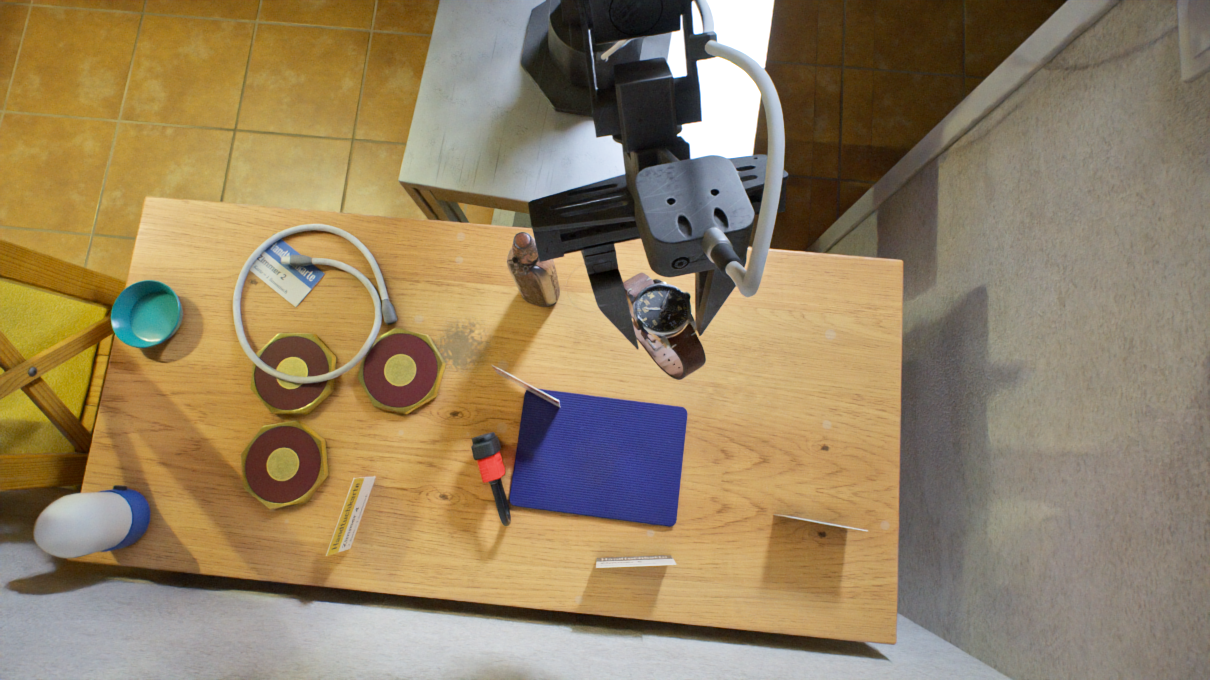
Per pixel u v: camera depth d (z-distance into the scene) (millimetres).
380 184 1589
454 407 737
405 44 1650
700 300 421
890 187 1070
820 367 739
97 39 1664
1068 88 668
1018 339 714
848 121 1598
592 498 714
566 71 847
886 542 707
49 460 819
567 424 728
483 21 890
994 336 759
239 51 1653
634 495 714
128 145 1615
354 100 1626
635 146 318
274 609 675
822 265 758
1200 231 501
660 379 739
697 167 282
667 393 736
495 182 852
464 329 752
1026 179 725
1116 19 610
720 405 733
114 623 588
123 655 518
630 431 726
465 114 868
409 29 1657
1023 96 745
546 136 861
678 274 281
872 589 699
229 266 768
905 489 946
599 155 856
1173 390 512
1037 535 654
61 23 1673
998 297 758
